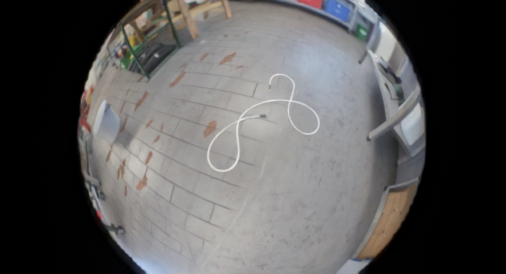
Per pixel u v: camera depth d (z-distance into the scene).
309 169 0.537
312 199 0.490
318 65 0.765
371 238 0.286
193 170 0.533
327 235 0.415
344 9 0.780
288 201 0.492
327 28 1.119
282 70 0.727
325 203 0.479
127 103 0.676
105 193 0.392
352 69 0.797
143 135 0.585
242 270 0.355
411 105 0.160
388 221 0.234
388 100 0.409
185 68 0.749
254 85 0.682
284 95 0.662
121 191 0.448
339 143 0.576
